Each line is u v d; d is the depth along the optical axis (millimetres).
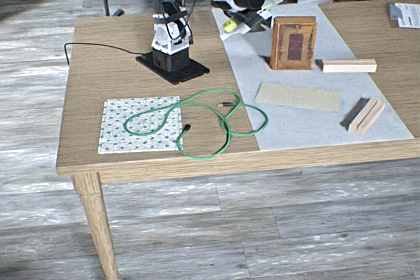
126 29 1935
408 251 2012
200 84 1627
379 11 2014
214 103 1545
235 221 2157
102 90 1613
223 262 1993
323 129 1434
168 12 1559
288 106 1523
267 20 1489
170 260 2006
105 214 1545
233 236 2094
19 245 2077
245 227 2130
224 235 2099
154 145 1391
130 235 2109
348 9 2032
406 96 1553
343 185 2310
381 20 1953
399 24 1915
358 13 2003
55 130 2671
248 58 1746
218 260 2001
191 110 1519
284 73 1666
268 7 1451
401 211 2179
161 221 2166
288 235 2092
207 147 1385
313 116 1482
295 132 1426
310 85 1608
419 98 1543
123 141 1407
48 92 2952
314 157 1474
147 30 1924
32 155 2518
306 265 1973
